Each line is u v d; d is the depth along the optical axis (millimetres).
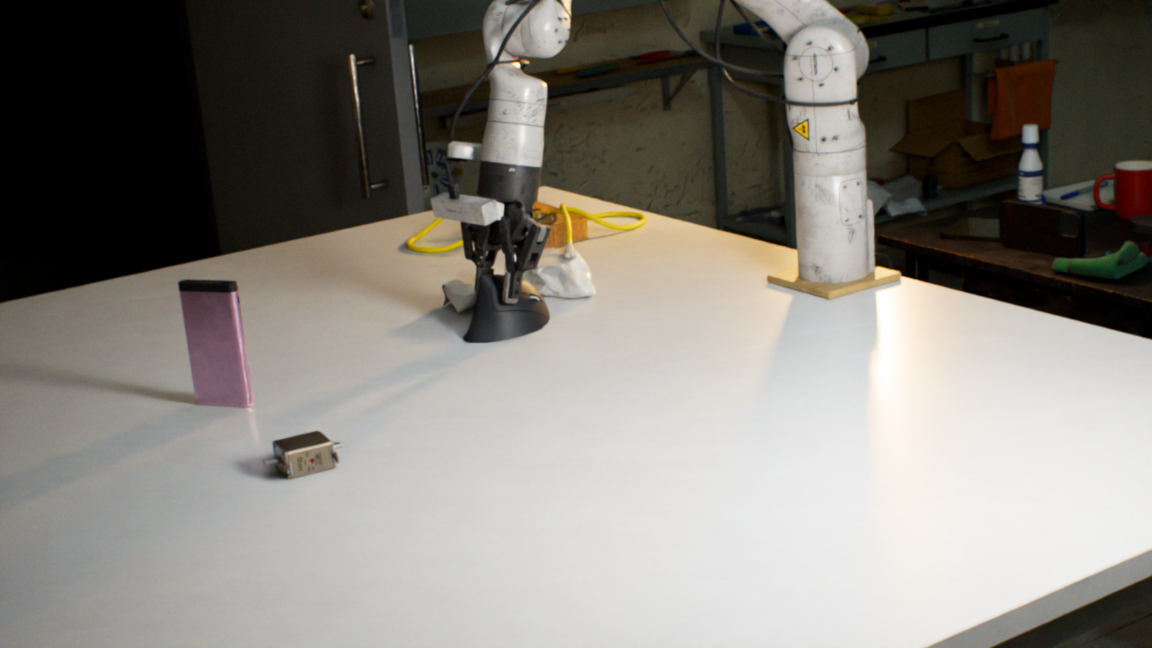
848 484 1656
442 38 4635
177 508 1720
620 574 1503
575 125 4920
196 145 6208
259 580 1545
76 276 6364
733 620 1406
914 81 5579
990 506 1584
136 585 1553
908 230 3170
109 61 6793
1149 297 2681
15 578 1587
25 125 8706
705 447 1774
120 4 6504
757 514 1604
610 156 5007
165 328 2332
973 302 2182
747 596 1445
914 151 5363
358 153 3633
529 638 1401
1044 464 1668
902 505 1600
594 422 1868
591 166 4979
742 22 5160
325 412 1961
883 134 5555
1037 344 2009
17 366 2215
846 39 2179
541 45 2124
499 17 2137
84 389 2105
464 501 1684
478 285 2201
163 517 1700
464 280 2455
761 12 2264
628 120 5014
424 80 4633
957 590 1428
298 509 1695
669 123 5094
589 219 2749
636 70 4721
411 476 1756
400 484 1738
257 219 4204
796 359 2020
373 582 1524
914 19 5012
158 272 2624
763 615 1410
